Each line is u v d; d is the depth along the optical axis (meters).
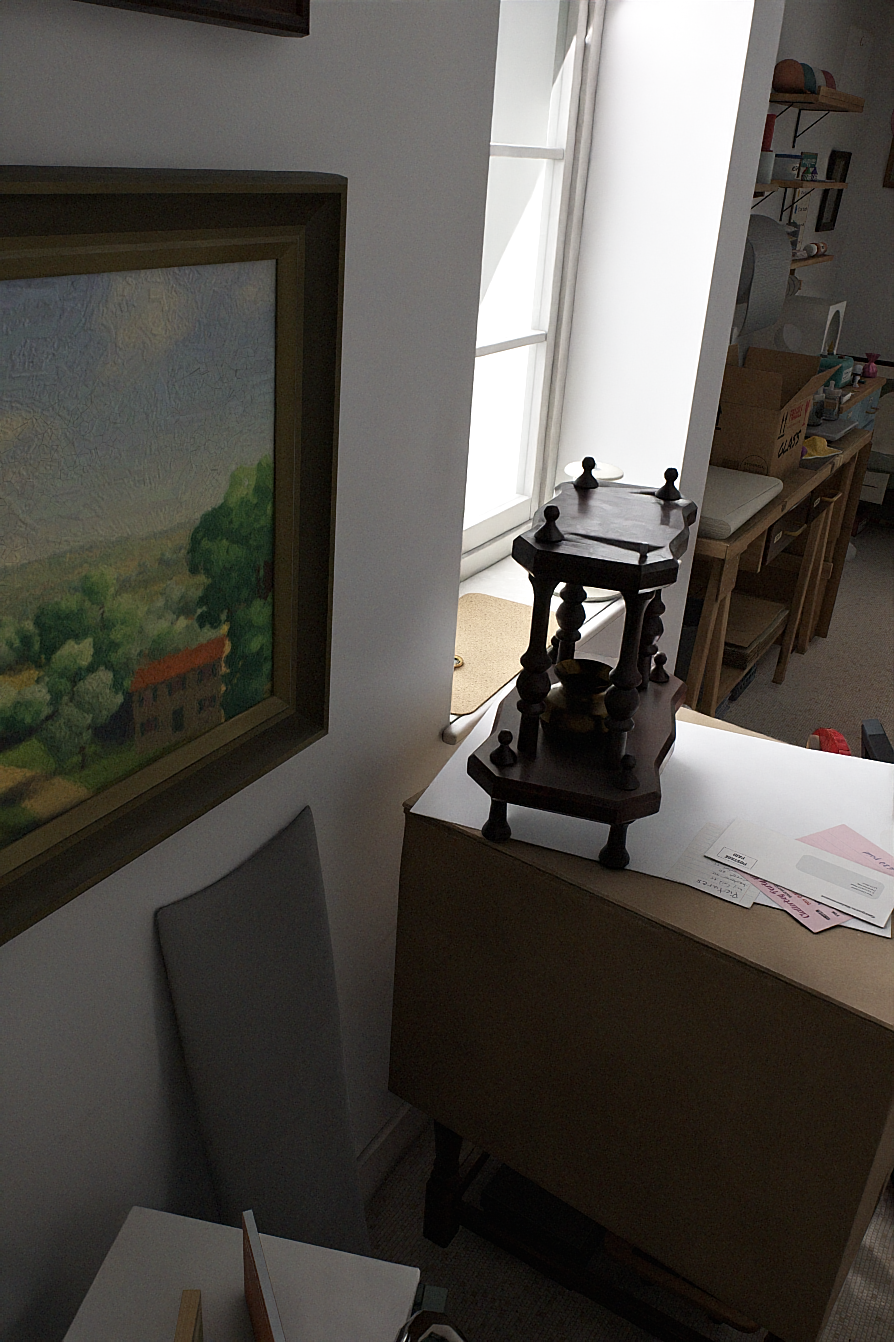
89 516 0.967
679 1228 1.396
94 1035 1.201
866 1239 1.965
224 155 1.017
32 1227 1.199
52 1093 1.167
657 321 2.358
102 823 1.082
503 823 1.373
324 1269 1.174
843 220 5.781
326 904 1.480
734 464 3.173
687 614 3.453
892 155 5.645
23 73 0.821
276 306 1.098
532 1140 1.510
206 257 0.987
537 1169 1.523
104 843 1.085
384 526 1.433
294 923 1.401
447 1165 1.827
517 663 1.970
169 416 1.016
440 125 1.299
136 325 0.950
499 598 2.248
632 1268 1.756
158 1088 1.335
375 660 1.507
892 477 5.409
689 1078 1.306
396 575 1.494
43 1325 1.264
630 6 2.172
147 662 1.088
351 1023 1.752
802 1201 1.264
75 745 1.034
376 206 1.235
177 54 0.939
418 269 1.341
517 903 1.383
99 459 0.958
